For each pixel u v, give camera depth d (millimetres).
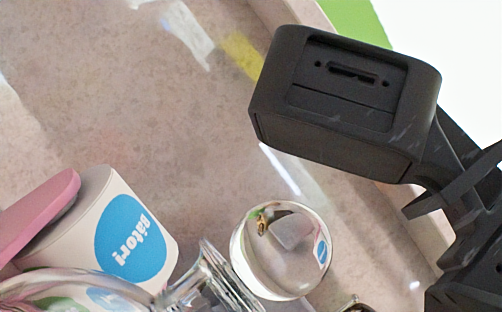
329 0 428
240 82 426
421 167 170
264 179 443
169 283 442
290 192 449
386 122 164
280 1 348
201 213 437
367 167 191
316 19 347
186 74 417
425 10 446
